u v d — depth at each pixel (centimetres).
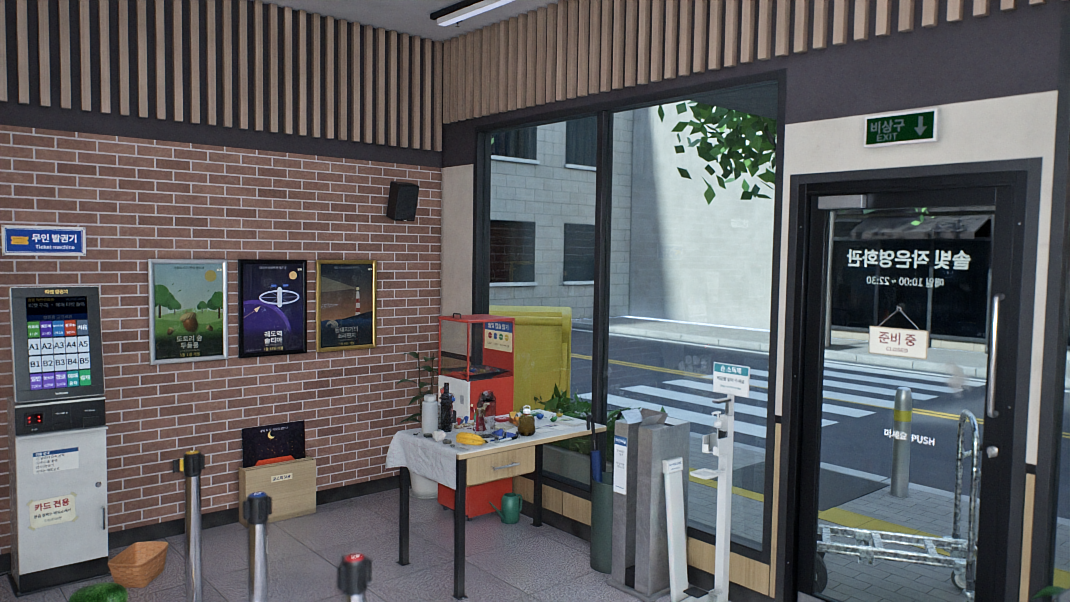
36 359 392.2
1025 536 295.4
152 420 463.4
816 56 354.3
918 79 320.5
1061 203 283.3
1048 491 289.1
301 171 514.5
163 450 468.4
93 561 412.3
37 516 394.4
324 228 527.4
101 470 412.3
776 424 375.4
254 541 267.5
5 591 395.6
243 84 482.8
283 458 515.7
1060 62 282.3
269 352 505.7
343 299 538.8
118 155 443.4
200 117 471.2
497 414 516.7
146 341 458.7
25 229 416.0
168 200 462.1
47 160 421.2
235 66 482.9
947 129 312.5
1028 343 292.7
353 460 551.7
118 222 445.4
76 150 429.8
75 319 405.1
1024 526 295.6
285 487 506.1
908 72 323.5
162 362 463.3
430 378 590.1
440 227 588.1
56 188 424.6
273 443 511.4
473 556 450.7
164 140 458.8
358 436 553.2
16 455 387.2
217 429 488.5
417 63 562.4
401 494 435.3
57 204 425.4
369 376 556.1
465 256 566.0
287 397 517.2
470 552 456.6
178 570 424.6
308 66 513.5
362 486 557.4
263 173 498.1
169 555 445.0
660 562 400.3
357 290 545.4
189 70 465.5
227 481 494.5
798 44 356.5
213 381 485.2
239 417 497.1
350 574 212.9
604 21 448.6
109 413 448.1
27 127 414.4
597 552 432.0
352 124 534.2
